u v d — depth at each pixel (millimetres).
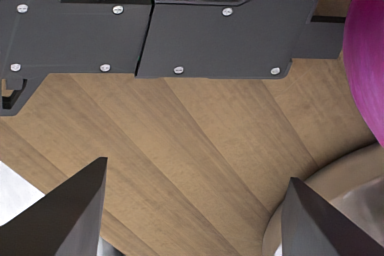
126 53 230
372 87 213
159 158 295
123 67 233
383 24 205
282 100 284
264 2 226
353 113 298
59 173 290
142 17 221
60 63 227
